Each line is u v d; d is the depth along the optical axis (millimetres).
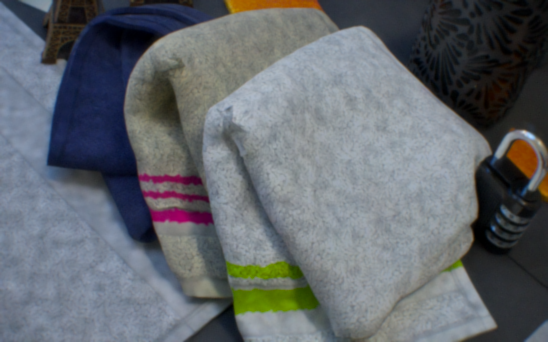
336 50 526
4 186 500
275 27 531
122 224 494
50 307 450
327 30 585
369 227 464
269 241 444
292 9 574
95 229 488
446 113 540
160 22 525
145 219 474
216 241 471
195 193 471
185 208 470
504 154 489
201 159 458
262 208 447
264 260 440
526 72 560
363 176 477
